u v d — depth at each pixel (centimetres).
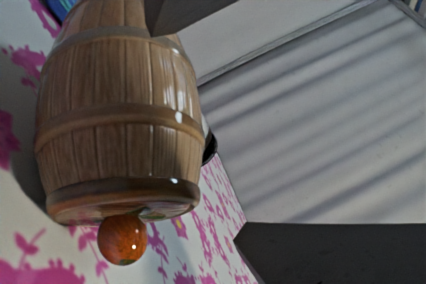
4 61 12.6
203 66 113.3
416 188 77.9
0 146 10.3
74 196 8.8
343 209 81.8
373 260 6.3
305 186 88.0
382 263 6.1
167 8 5.3
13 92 12.4
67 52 10.3
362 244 7.0
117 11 11.5
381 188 80.5
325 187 86.7
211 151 34.7
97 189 8.7
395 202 78.3
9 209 9.4
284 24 110.0
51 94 9.9
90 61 9.9
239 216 75.5
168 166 10.0
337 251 7.1
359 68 99.7
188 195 10.6
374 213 79.1
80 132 9.1
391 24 104.5
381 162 84.5
